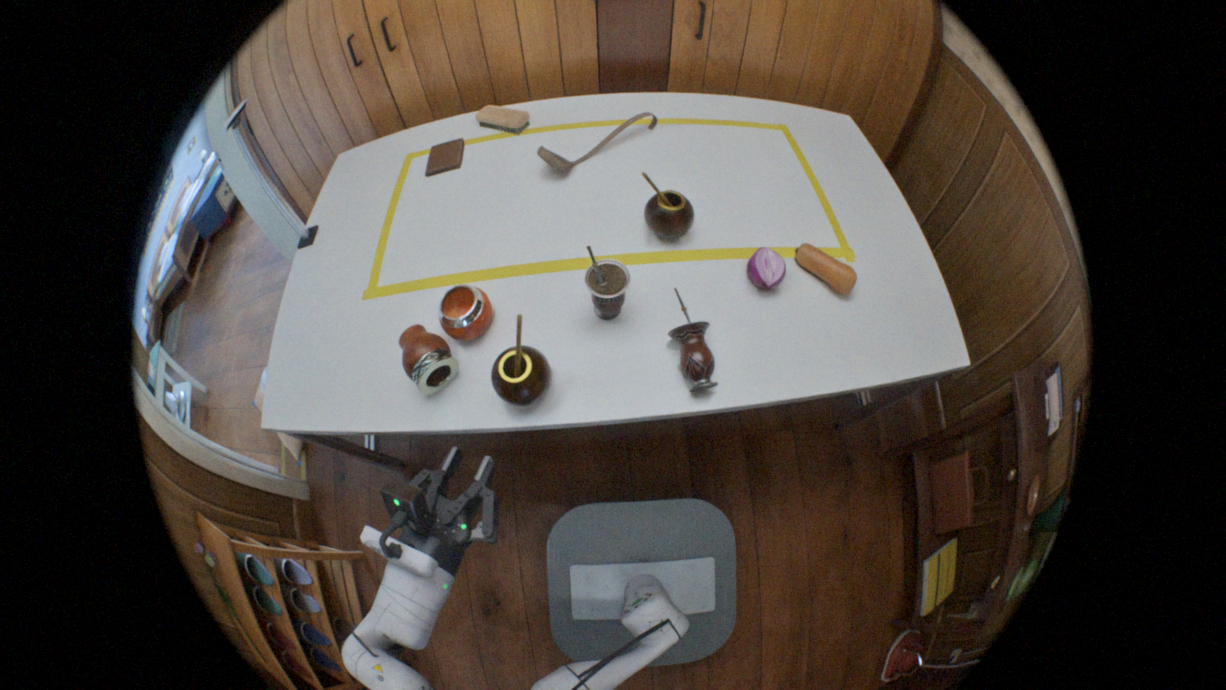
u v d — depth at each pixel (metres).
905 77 0.811
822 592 1.084
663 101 0.932
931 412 1.268
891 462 1.246
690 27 0.826
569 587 0.881
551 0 0.714
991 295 0.854
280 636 0.485
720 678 0.982
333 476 1.251
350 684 0.631
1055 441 0.383
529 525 1.214
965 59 0.376
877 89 0.925
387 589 0.308
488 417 0.631
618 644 0.818
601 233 0.759
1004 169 0.562
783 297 0.705
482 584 1.132
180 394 1.045
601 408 0.636
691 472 1.273
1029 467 0.436
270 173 0.947
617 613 0.845
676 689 0.973
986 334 0.909
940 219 1.085
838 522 1.180
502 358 0.577
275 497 0.988
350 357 0.673
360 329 0.694
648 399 0.640
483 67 0.897
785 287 0.713
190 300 1.663
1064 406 0.344
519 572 1.153
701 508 0.952
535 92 1.023
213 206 1.536
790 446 1.293
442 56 0.819
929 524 0.957
